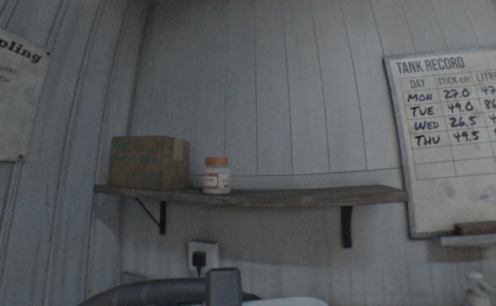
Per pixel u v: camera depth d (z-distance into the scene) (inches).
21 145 17.87
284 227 23.07
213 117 29.23
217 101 29.74
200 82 31.33
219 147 27.82
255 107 28.08
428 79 22.79
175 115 30.87
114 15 30.96
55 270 19.04
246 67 30.04
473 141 19.73
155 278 24.80
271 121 27.07
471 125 20.20
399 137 22.09
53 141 21.16
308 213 22.88
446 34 24.07
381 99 24.25
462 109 20.89
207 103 30.06
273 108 27.47
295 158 25.05
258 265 22.47
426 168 20.41
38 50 20.05
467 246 17.69
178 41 34.76
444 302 16.85
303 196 16.80
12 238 16.21
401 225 19.99
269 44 30.17
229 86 29.90
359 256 20.20
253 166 26.02
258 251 22.95
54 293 18.47
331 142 24.49
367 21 27.39
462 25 23.80
